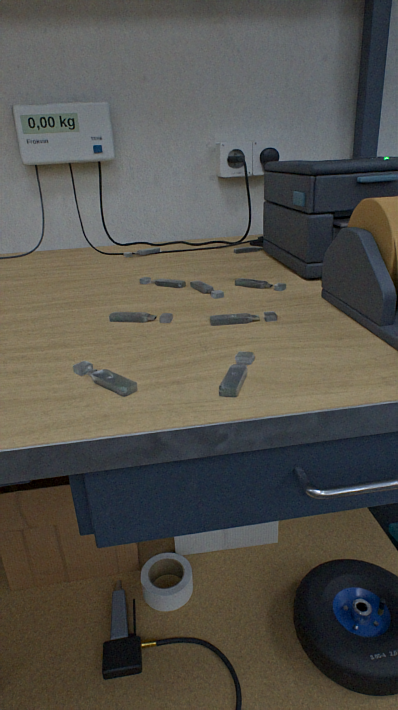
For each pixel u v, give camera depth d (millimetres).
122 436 341
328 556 1111
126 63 941
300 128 1041
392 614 893
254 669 878
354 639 841
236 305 609
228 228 1104
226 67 971
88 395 398
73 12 895
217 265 827
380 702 816
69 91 945
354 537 1161
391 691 799
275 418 355
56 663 906
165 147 1014
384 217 487
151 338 515
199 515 436
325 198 652
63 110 909
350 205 661
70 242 1061
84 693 853
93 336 529
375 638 851
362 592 949
